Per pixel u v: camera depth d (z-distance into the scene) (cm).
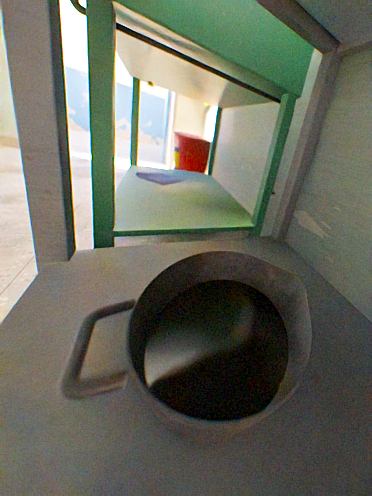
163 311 26.1
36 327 22.3
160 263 37.3
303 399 22.1
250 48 41.4
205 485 15.1
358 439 20.0
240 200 98.2
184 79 66.6
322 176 52.1
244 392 19.9
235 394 19.6
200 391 19.1
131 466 15.1
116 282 30.7
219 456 16.7
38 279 27.9
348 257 44.0
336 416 21.4
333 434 19.9
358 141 43.5
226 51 39.2
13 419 15.8
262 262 34.5
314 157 55.0
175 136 124.1
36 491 13.2
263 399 19.7
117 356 21.6
